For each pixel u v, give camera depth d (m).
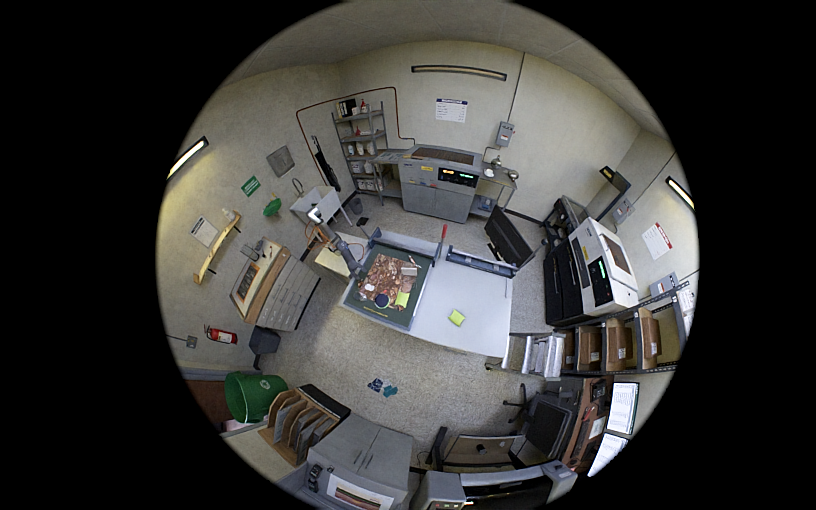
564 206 1.778
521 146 1.574
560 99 0.724
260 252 1.103
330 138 1.690
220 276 0.666
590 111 0.586
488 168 1.846
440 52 0.722
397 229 2.413
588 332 1.057
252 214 0.997
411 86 1.236
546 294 1.826
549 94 0.751
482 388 1.266
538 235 2.455
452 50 0.671
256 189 0.942
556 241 2.024
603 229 1.032
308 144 1.364
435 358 1.469
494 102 1.184
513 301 1.810
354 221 2.515
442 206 2.232
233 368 0.594
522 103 1.040
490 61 0.691
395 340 1.564
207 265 0.440
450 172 1.687
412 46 0.667
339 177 2.303
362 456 0.451
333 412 0.873
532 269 2.067
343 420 0.882
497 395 1.201
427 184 1.958
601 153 0.918
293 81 0.538
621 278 0.695
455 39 0.509
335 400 1.101
